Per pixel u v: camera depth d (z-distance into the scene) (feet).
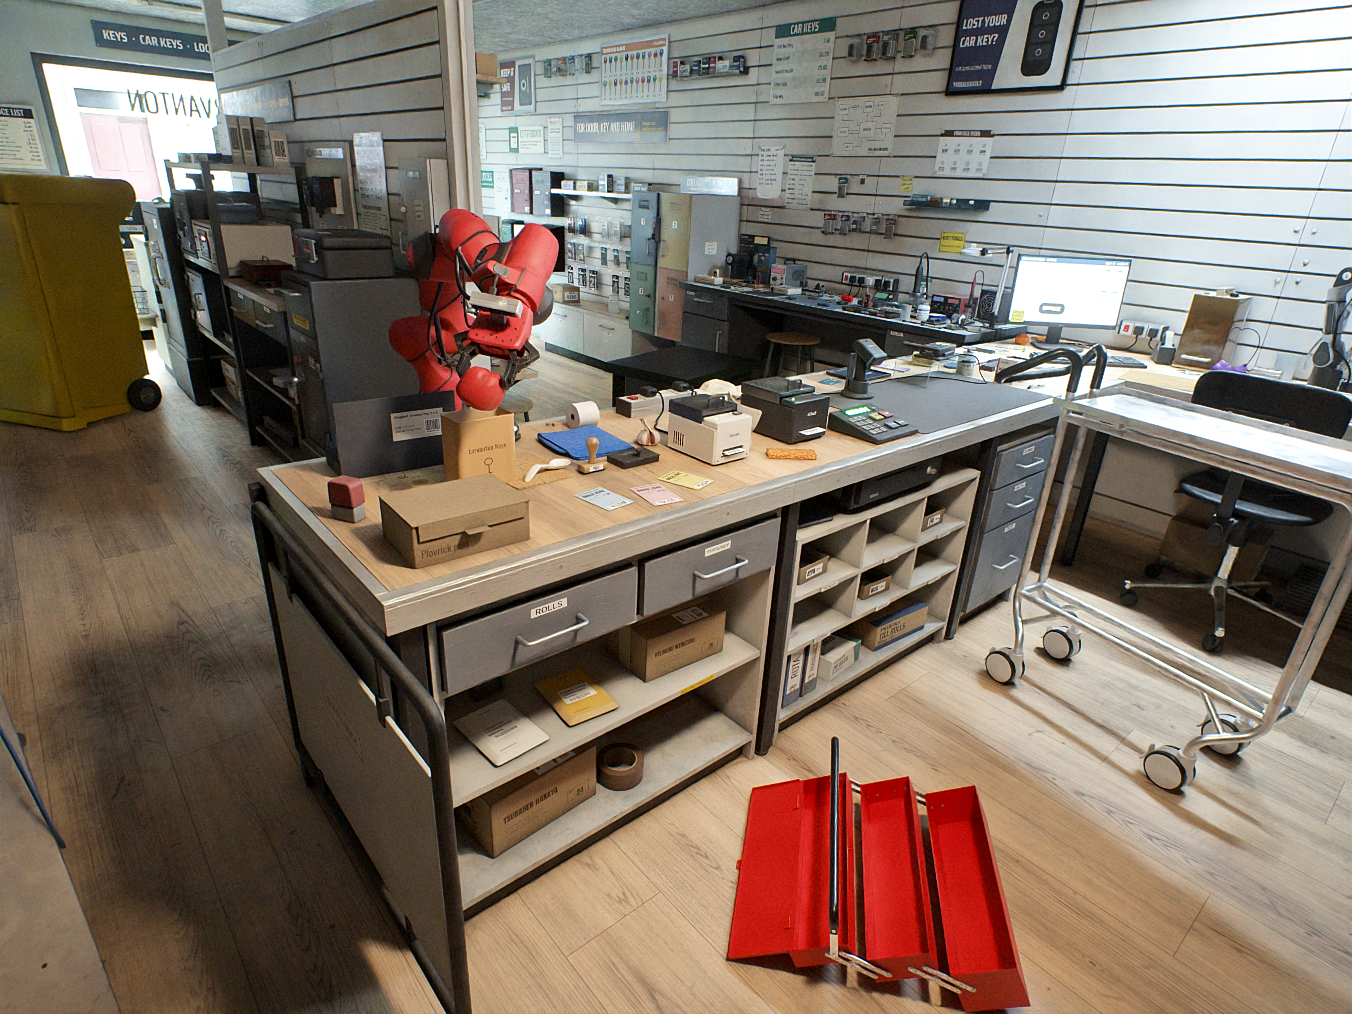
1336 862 5.950
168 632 8.038
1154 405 7.066
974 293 13.017
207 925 4.979
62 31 18.618
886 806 6.032
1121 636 8.947
